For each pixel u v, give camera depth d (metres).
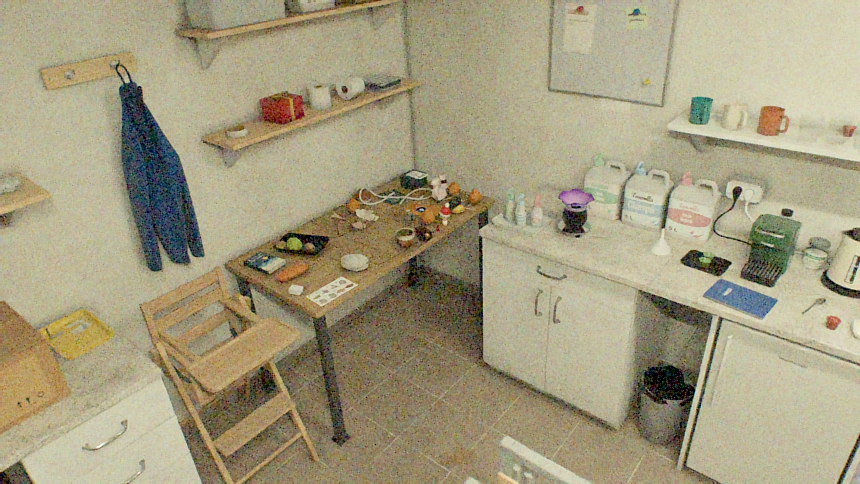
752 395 2.099
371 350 3.298
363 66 3.038
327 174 3.051
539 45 2.711
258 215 2.775
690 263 2.249
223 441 2.312
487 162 3.210
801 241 2.303
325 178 3.048
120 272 2.317
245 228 2.737
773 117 2.024
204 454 2.695
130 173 2.158
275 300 3.011
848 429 1.914
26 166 1.953
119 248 2.287
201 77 2.358
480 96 3.056
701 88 2.317
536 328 2.686
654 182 2.485
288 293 2.439
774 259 2.164
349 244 2.781
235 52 2.445
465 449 2.640
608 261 2.336
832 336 1.855
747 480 2.262
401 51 3.229
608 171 2.609
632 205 2.537
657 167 2.576
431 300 3.704
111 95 2.105
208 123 2.439
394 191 3.307
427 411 2.861
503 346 2.889
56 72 1.932
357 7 2.590
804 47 2.032
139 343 2.469
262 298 2.938
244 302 2.444
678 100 2.396
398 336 3.397
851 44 1.940
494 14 2.800
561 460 2.555
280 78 2.657
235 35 2.423
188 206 2.326
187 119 2.361
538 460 1.052
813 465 2.050
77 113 2.033
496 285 2.743
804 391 1.962
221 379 2.015
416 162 3.583
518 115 2.948
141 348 2.483
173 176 2.235
